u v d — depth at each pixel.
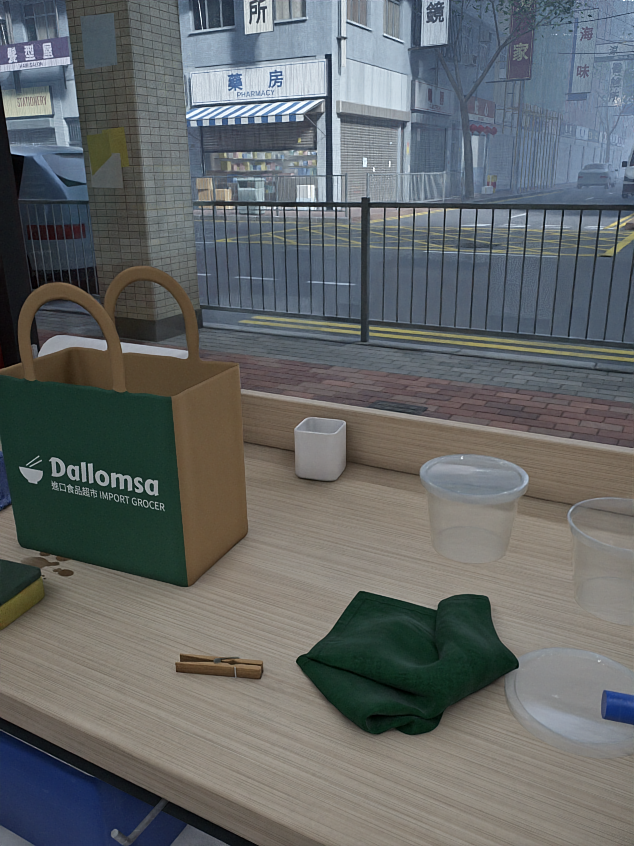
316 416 1.012
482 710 0.544
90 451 0.704
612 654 0.604
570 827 0.446
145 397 0.654
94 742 0.531
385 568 0.740
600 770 0.488
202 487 0.710
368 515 0.854
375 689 0.549
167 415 0.649
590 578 0.717
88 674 0.589
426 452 0.945
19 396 0.719
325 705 0.551
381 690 0.549
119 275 0.777
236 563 0.754
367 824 0.451
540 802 0.464
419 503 0.883
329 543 0.791
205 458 0.709
